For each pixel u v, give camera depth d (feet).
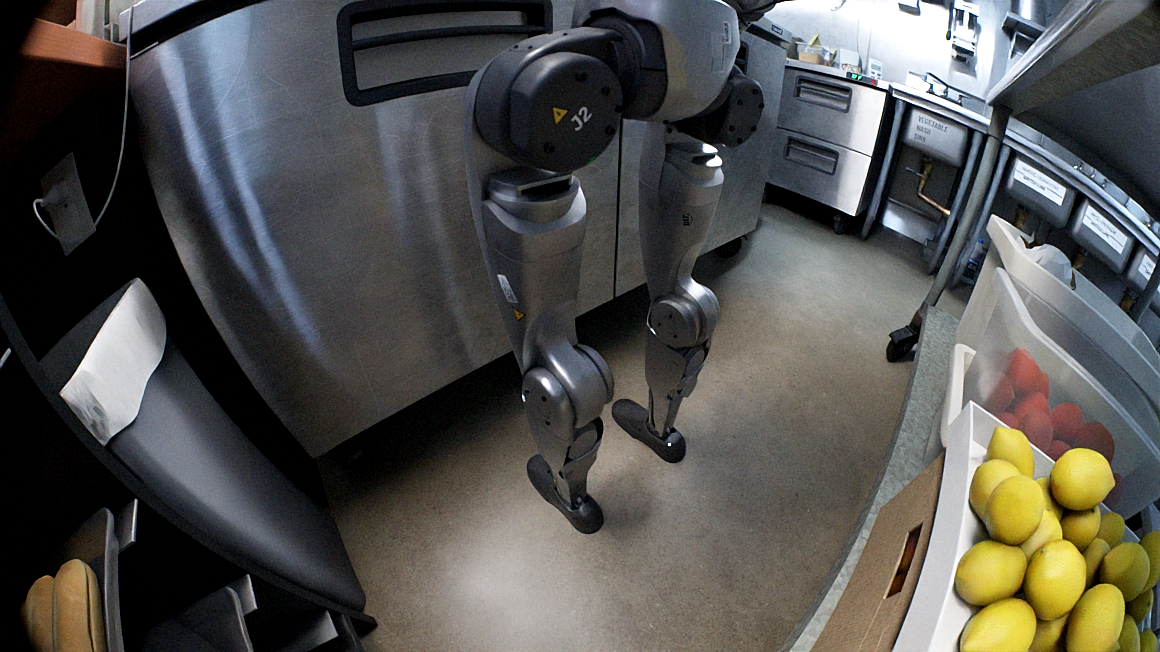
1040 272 1.017
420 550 1.845
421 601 1.595
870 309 3.982
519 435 2.581
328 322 1.471
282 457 1.614
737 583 1.751
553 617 1.617
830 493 2.162
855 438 2.513
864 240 5.823
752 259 4.803
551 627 1.570
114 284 0.564
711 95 0.862
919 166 5.518
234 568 0.668
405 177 1.422
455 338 2.095
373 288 1.577
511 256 0.980
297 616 0.955
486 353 2.331
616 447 2.528
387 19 1.014
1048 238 3.571
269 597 0.813
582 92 0.674
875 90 3.896
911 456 1.516
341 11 0.797
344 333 1.561
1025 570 0.363
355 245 1.409
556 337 1.322
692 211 1.402
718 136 1.138
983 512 0.613
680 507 2.166
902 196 6.153
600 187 2.279
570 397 1.276
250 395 1.530
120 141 0.422
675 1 0.614
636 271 3.019
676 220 1.451
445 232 1.717
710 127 1.132
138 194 0.624
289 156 0.997
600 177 2.233
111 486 0.286
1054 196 2.444
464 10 1.204
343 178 1.219
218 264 0.947
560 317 1.267
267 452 1.481
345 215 1.307
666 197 1.414
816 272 4.637
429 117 1.343
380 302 1.639
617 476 2.347
